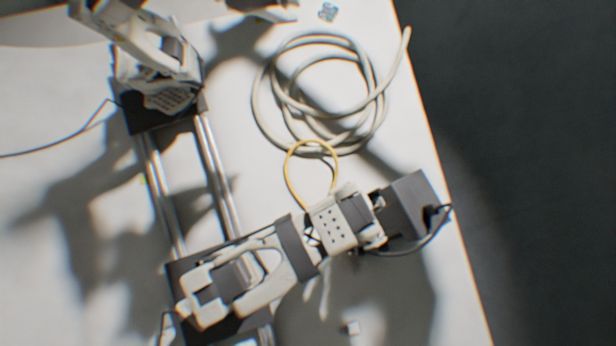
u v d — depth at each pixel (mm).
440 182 579
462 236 1250
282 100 604
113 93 607
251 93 606
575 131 1315
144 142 572
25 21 634
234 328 515
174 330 540
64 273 538
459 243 562
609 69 1357
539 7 1404
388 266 555
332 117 592
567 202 1269
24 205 537
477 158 1299
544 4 1407
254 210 571
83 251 553
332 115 588
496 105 1334
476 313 543
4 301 495
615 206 1266
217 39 624
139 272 555
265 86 608
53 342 512
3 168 535
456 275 553
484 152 1302
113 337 536
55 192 560
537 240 1246
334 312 544
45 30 631
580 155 1299
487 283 1222
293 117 598
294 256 296
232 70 614
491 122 1322
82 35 629
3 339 484
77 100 600
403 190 340
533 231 1252
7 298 498
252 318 518
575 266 1230
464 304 545
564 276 1225
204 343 512
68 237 551
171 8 637
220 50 620
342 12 632
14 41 627
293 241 298
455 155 1301
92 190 575
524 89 1344
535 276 1225
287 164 584
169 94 562
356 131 594
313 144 580
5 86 564
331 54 608
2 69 568
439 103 1336
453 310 544
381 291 549
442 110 1331
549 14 1399
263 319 517
